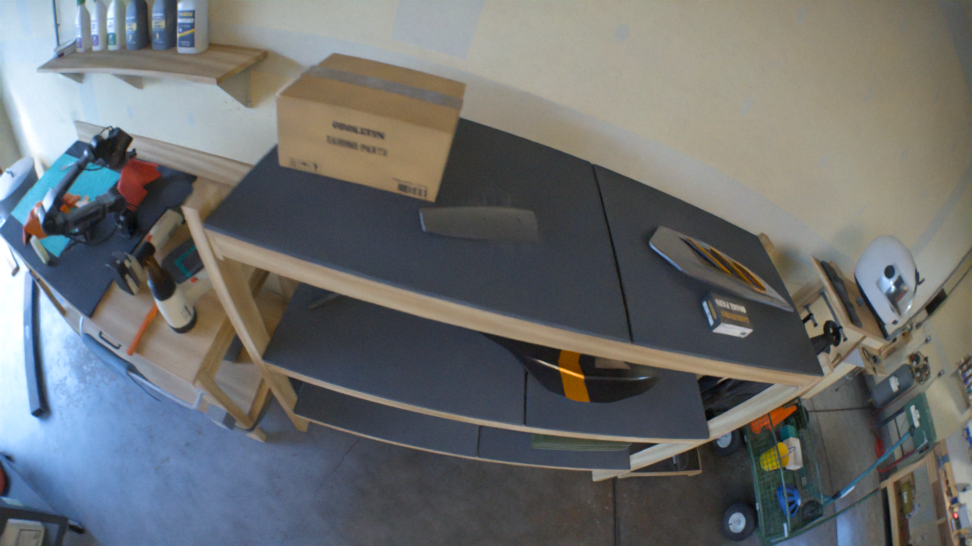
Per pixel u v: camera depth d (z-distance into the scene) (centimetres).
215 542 80.6
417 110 53.7
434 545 116.5
